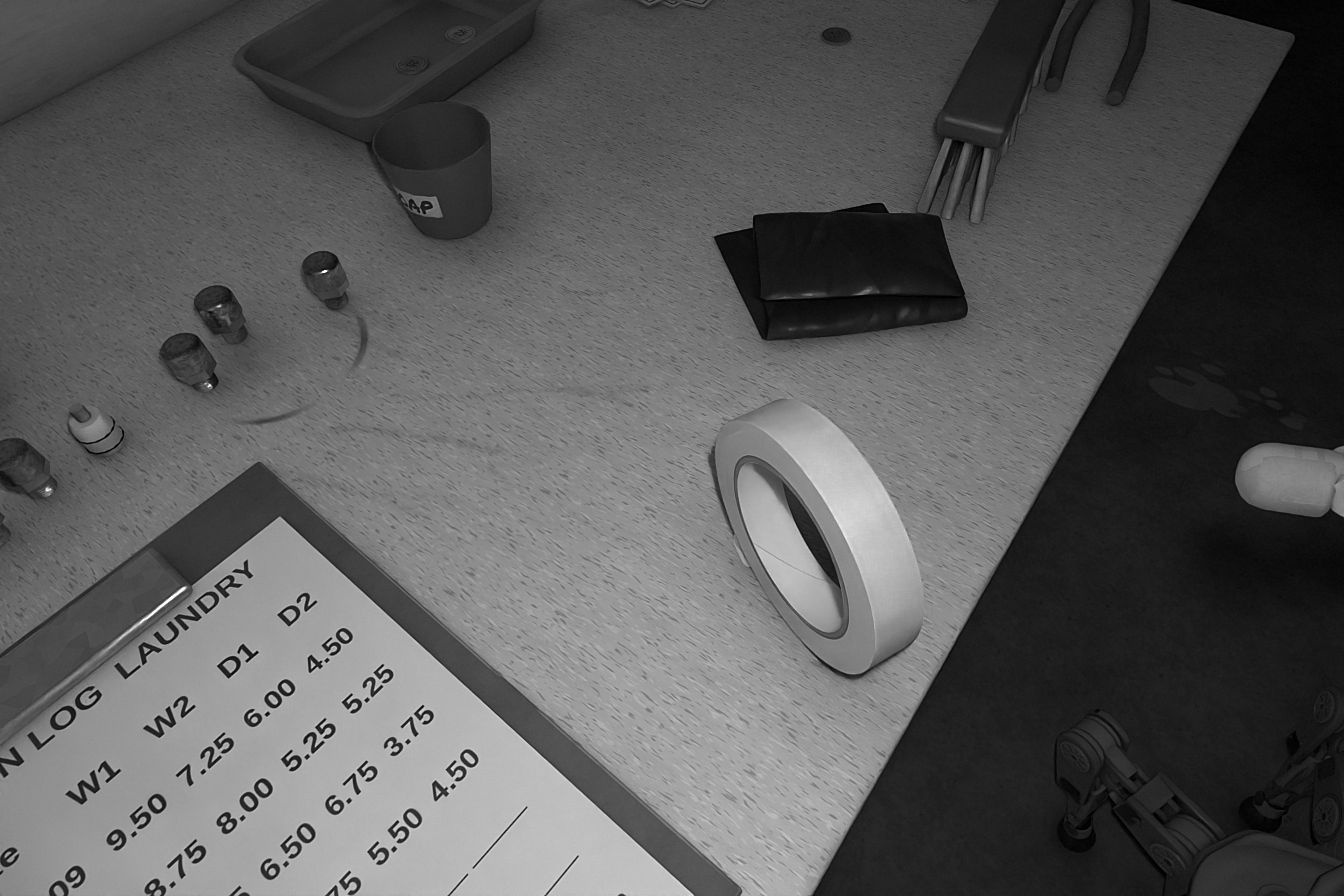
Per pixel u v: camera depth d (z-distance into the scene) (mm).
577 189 584
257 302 526
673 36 696
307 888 330
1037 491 437
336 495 442
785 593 382
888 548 301
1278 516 1458
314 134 627
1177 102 628
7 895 331
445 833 341
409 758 358
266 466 453
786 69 664
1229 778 1211
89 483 449
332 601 401
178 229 568
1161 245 539
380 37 697
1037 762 1229
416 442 461
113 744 364
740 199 574
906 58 670
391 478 447
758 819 346
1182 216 555
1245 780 1209
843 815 346
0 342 511
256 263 547
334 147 617
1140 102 629
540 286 529
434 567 416
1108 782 1005
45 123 643
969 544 417
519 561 417
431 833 341
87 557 423
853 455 309
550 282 531
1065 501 1484
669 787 354
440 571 415
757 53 679
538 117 634
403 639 390
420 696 374
